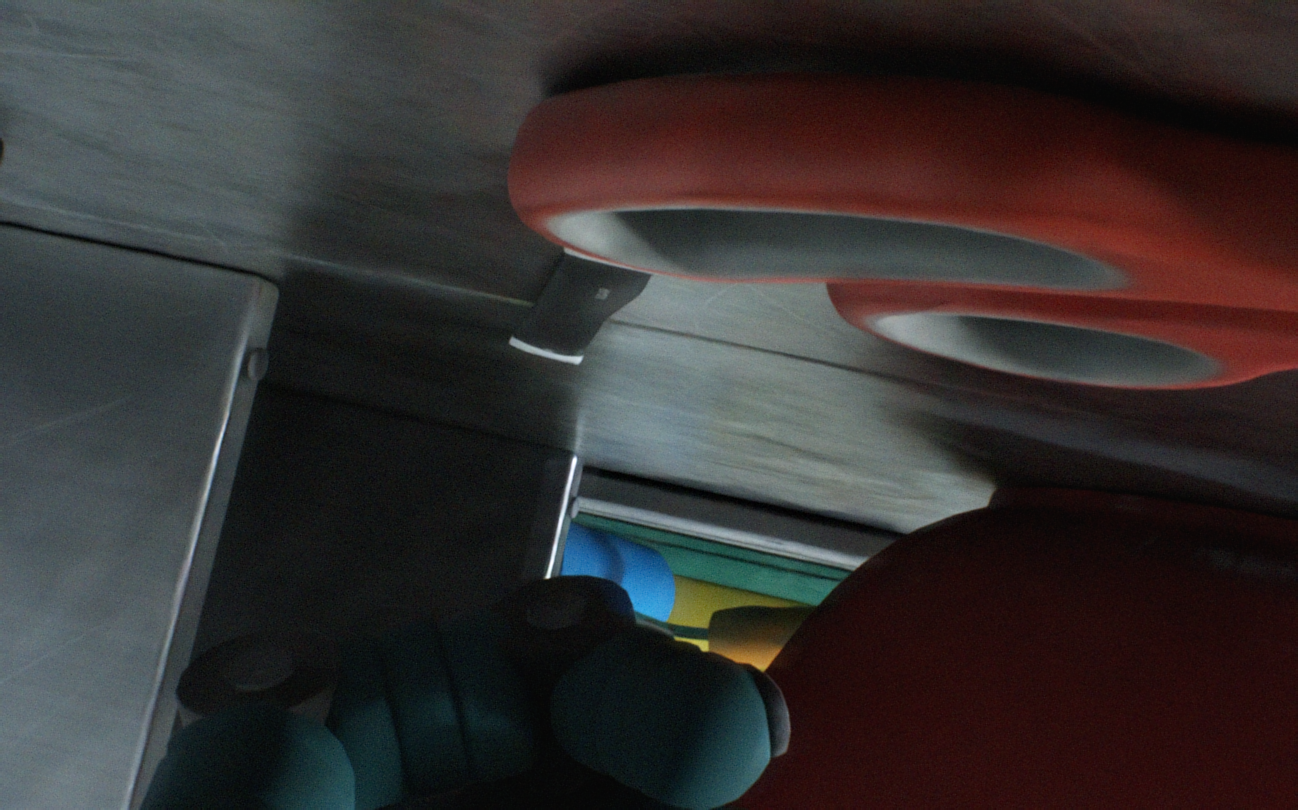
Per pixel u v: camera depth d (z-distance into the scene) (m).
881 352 0.332
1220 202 0.175
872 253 0.207
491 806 0.228
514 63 0.209
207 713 0.217
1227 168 0.176
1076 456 0.401
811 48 0.182
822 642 0.447
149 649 0.400
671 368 0.407
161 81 0.255
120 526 0.404
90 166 0.328
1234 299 0.186
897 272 0.206
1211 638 0.392
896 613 0.432
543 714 0.224
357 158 0.274
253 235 0.360
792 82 0.185
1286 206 0.174
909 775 0.399
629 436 0.562
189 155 0.299
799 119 0.183
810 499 0.628
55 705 0.402
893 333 0.242
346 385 0.602
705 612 1.064
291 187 0.306
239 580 0.661
